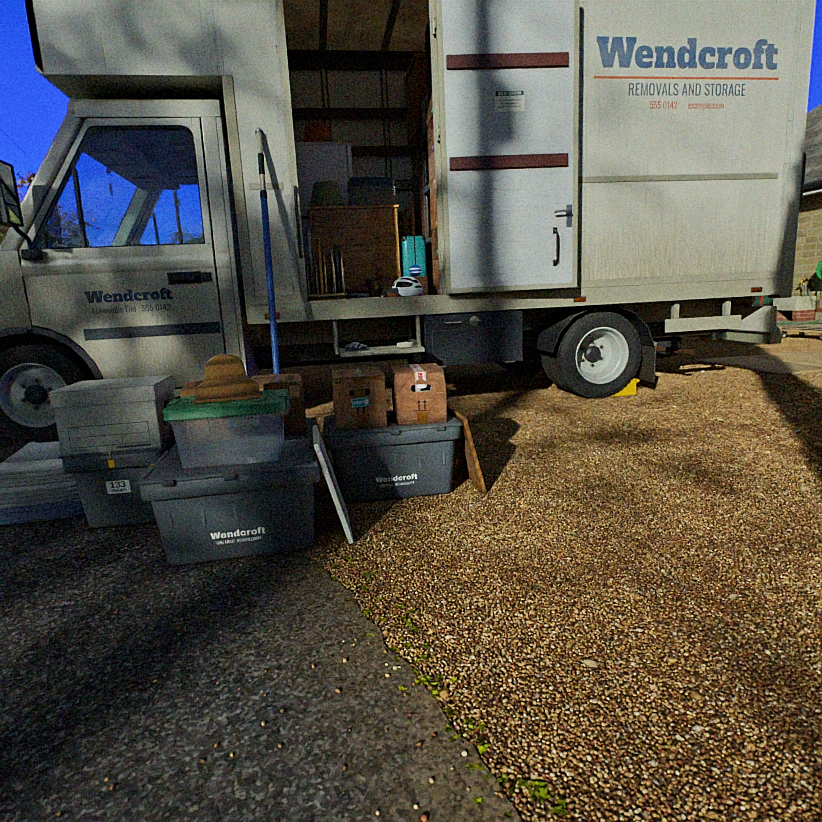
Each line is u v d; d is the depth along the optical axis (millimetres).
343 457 2411
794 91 4161
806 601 1561
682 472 2661
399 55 5588
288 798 1021
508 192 3829
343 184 5236
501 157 3761
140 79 3527
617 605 1590
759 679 1266
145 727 1212
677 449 3041
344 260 4980
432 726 1173
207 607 1680
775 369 5385
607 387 4477
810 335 8369
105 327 3781
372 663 1385
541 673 1322
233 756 1122
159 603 1717
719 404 4068
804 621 1472
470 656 1397
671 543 1957
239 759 1114
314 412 4530
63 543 2201
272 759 1110
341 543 2092
